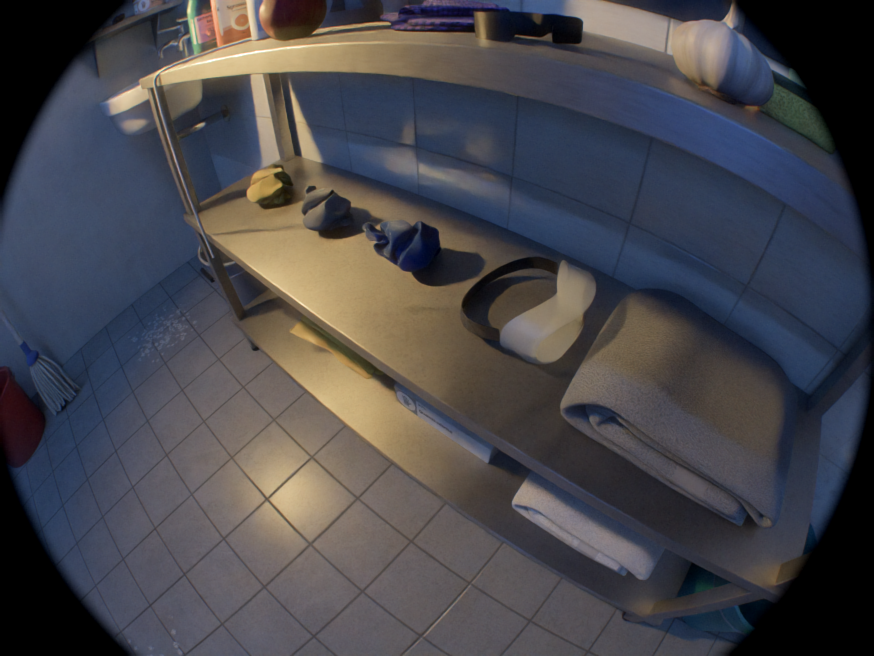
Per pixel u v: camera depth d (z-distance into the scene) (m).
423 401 0.786
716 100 0.132
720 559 0.280
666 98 0.125
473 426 0.432
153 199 1.224
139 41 0.807
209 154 1.334
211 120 1.016
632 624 0.587
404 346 0.500
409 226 0.569
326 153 0.866
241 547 0.746
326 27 0.384
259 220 0.726
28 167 0.694
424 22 0.232
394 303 0.552
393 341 0.506
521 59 0.157
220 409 1.007
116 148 0.982
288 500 0.837
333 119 0.773
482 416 0.430
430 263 0.608
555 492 0.638
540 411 0.430
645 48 0.296
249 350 1.151
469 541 0.771
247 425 0.975
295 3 0.263
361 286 0.578
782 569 0.240
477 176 0.642
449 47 0.175
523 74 0.162
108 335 1.216
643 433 0.354
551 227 0.609
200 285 1.378
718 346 0.405
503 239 0.646
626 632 0.577
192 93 0.769
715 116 0.114
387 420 0.831
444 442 0.792
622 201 0.495
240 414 0.997
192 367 1.108
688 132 0.128
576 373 0.426
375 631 0.631
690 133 0.127
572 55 0.162
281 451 0.926
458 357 0.486
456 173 0.667
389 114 0.670
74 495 0.761
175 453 0.904
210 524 0.778
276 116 0.821
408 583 0.709
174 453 0.904
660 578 0.548
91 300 1.154
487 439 0.430
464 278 0.583
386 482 0.874
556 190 0.559
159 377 1.081
